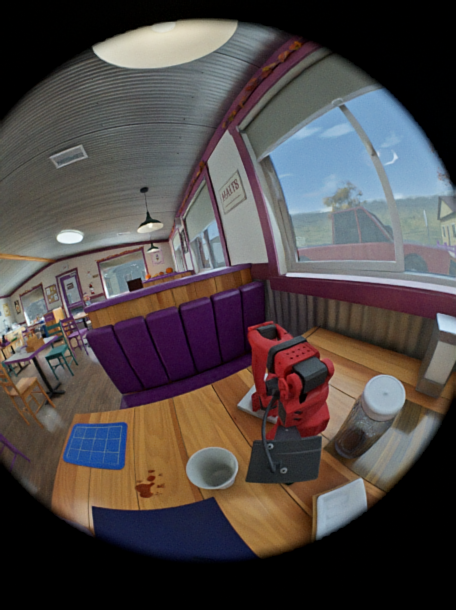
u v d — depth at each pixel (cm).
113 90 23.7
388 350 26.7
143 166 121.0
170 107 54.1
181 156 117.8
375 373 23.7
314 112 23.9
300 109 27.8
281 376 15.1
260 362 26.6
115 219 245.6
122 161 102.3
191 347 89.3
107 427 29.7
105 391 138.8
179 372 90.7
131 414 36.7
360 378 26.2
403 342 21.2
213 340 93.1
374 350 31.5
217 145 94.7
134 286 204.1
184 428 31.5
